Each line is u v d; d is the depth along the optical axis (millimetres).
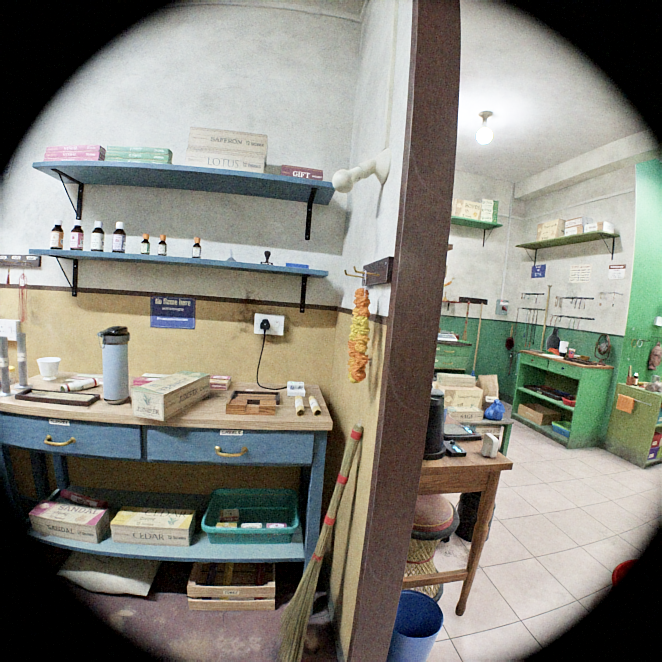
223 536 1144
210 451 1014
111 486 1389
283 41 1284
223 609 1144
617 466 2600
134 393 931
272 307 1422
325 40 1314
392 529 774
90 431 940
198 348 1389
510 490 2220
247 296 1398
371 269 867
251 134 1152
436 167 684
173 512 1179
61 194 1208
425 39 644
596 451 2934
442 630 1127
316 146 1370
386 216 824
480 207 3944
